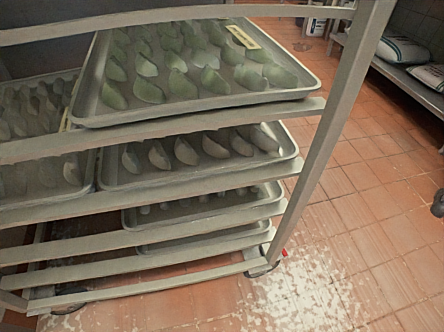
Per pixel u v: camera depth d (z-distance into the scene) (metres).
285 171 0.411
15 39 0.169
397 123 1.388
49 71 0.697
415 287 0.743
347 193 1.022
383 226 0.910
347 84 0.256
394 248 0.845
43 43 0.635
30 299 0.554
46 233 0.834
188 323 0.690
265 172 0.409
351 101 0.276
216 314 0.709
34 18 0.583
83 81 0.327
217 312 0.713
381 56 1.561
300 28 2.525
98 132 0.282
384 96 1.599
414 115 1.457
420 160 1.169
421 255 0.820
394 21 1.866
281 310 0.715
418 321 0.673
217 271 0.623
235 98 0.290
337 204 0.984
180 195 0.370
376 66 1.513
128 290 0.581
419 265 0.794
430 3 1.572
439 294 0.726
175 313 0.708
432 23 1.584
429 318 0.678
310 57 1.973
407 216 0.939
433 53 1.619
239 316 0.706
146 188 0.384
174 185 0.389
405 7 1.746
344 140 1.259
